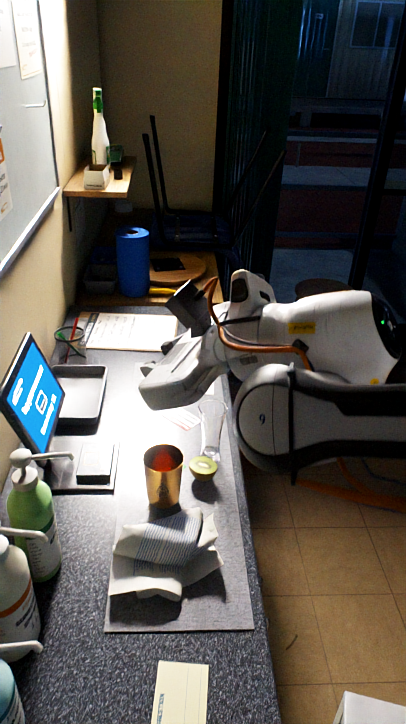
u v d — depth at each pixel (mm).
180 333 1617
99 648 791
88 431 1212
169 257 2130
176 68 2468
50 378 1092
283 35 2290
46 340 1435
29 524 797
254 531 2100
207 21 2373
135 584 852
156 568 901
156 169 2711
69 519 995
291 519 2159
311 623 1781
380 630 1769
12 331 1128
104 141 1713
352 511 2207
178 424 1239
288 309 562
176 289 1936
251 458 482
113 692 740
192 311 615
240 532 981
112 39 2395
